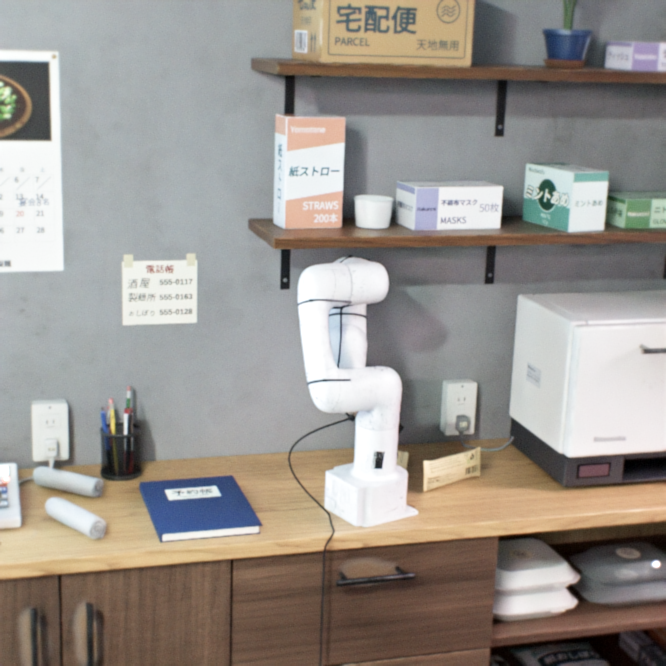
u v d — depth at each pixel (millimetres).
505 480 2527
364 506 2268
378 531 2253
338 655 2311
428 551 2308
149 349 2510
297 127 2344
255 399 2602
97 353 2483
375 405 2258
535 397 2568
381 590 2302
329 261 2570
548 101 2615
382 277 2288
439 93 2543
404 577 2258
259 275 2535
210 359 2552
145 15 2343
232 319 2543
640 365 2429
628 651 2893
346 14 2230
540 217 2542
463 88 2555
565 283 2736
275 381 2604
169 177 2433
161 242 2461
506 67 2363
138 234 2445
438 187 2417
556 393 2472
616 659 2870
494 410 2767
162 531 2177
